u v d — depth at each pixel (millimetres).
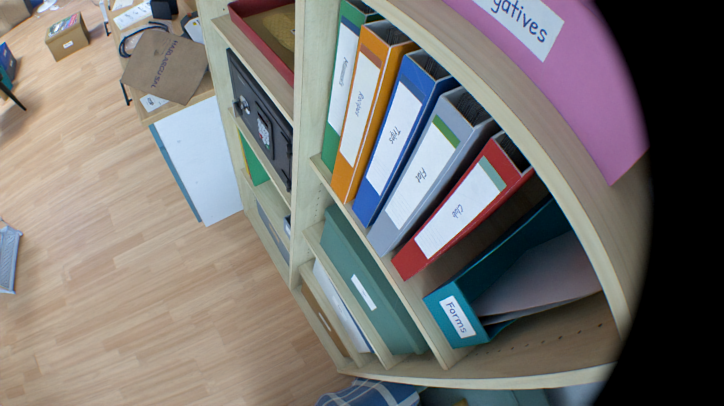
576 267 260
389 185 412
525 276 382
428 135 285
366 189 470
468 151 273
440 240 358
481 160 248
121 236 1713
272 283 1598
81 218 1764
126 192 1831
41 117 2157
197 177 1347
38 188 1866
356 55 323
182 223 1742
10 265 1570
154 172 1884
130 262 1649
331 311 1129
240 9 711
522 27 179
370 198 471
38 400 1266
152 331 1493
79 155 1965
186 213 1767
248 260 1651
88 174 1896
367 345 893
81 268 1631
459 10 230
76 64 2416
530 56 187
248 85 779
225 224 1736
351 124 407
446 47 209
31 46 2701
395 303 610
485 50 211
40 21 2971
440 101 250
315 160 591
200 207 1546
